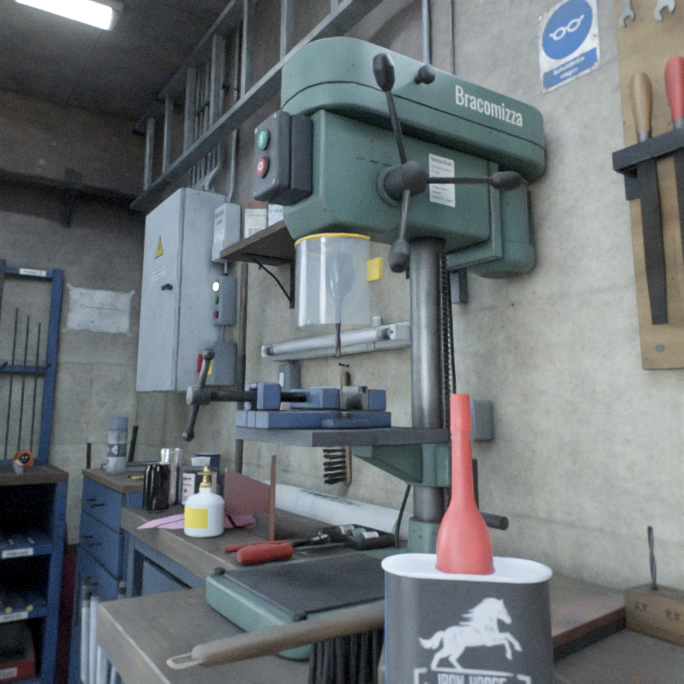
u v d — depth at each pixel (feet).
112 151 10.616
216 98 7.682
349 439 2.428
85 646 5.624
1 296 9.229
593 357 3.296
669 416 2.931
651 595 2.412
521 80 3.906
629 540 3.036
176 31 8.242
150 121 10.101
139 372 8.148
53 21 8.044
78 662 7.018
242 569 2.871
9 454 9.165
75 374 9.805
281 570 2.809
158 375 7.469
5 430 9.180
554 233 3.583
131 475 7.081
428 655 1.202
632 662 2.149
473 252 3.362
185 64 8.539
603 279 3.291
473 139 3.153
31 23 8.090
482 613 1.200
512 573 1.257
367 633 1.981
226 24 7.618
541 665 1.183
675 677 2.032
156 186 9.267
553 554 3.385
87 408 9.831
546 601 1.217
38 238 9.791
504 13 4.086
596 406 3.254
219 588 2.624
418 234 3.136
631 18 3.138
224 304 7.162
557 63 3.676
